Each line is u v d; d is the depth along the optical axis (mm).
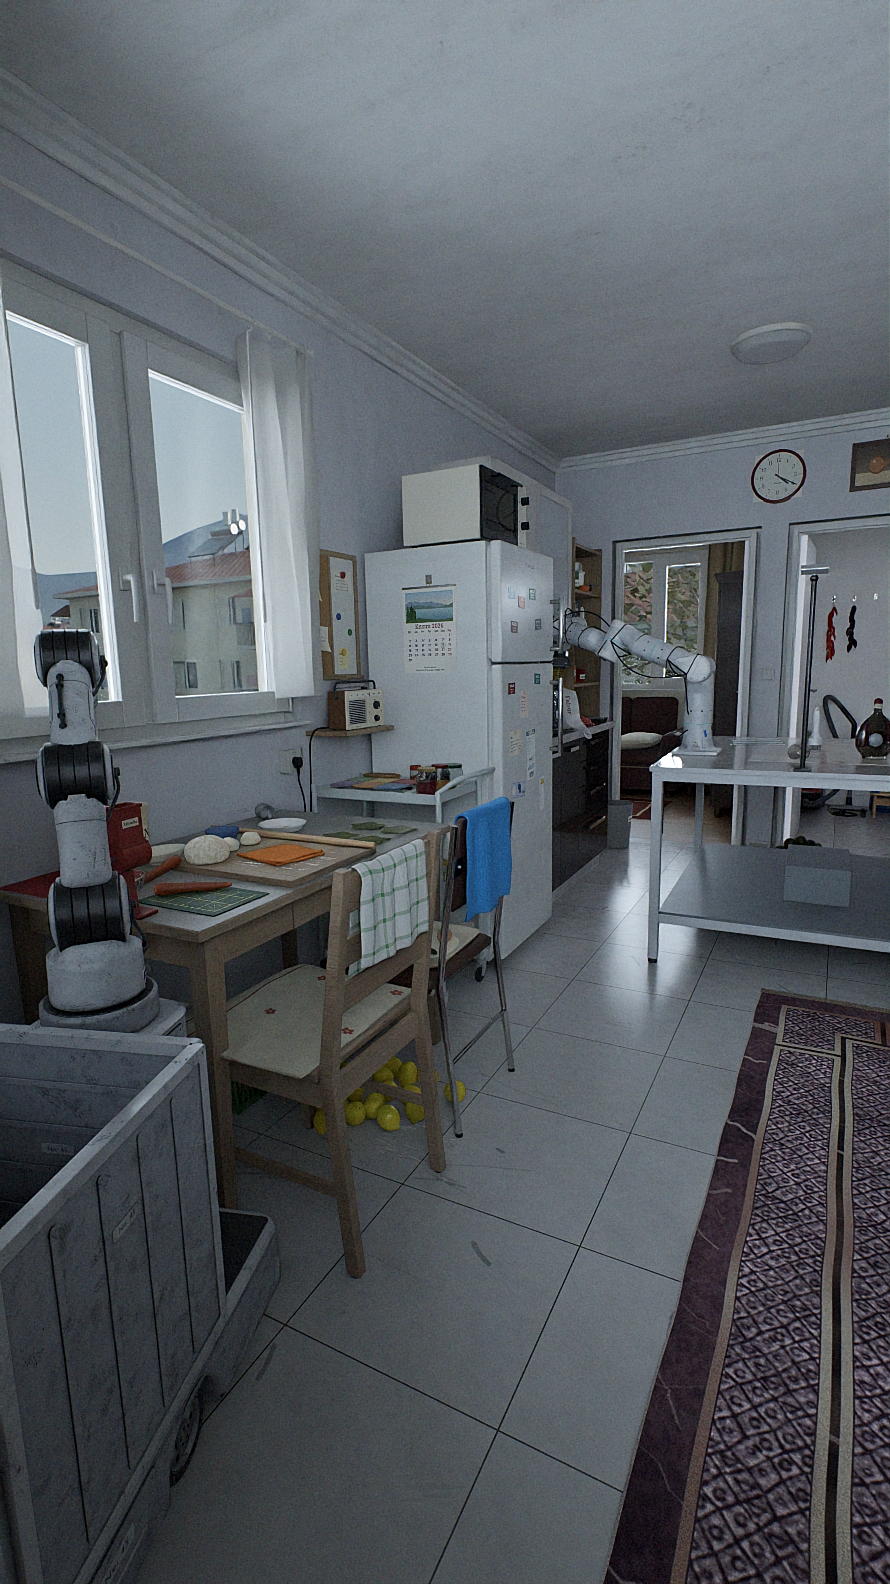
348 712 2851
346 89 1770
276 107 1821
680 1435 1231
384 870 1540
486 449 4148
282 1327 1457
